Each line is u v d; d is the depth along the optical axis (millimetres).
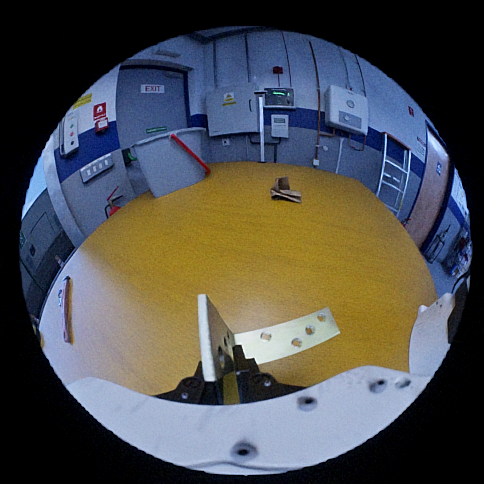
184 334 139
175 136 350
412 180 625
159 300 172
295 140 1093
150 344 123
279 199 377
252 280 195
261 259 222
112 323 132
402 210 954
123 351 105
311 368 103
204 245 253
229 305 169
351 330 124
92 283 183
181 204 402
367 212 344
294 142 1113
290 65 378
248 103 818
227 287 188
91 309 138
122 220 387
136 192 872
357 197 437
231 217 318
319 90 529
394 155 620
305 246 239
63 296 118
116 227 355
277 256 225
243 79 656
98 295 164
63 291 126
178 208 382
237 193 427
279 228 280
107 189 527
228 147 1371
